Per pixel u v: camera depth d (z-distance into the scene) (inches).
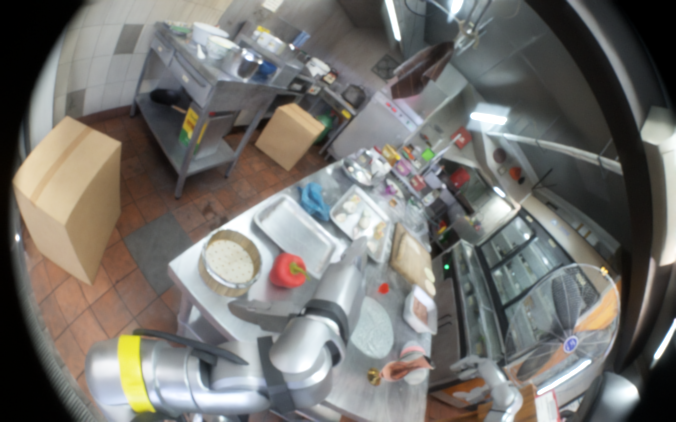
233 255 16.48
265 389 4.47
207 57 31.85
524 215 89.72
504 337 55.02
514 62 50.88
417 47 102.11
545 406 15.82
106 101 29.47
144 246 33.85
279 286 19.09
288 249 22.79
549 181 98.87
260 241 20.81
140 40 26.05
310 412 23.36
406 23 64.02
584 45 8.90
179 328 22.45
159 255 36.05
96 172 16.36
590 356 16.60
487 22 39.79
